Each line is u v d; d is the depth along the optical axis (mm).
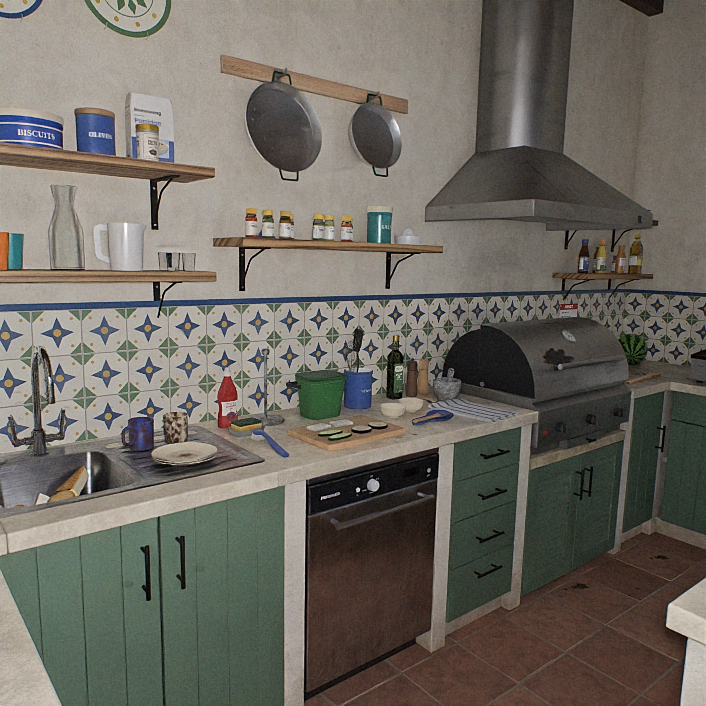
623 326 4263
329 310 2668
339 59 2541
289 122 2392
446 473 2368
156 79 2093
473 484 2474
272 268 2477
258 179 2384
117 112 2029
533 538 2804
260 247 2241
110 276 1857
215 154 2261
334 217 2633
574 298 3849
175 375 2266
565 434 2818
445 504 2389
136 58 2044
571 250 3779
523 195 2545
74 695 1565
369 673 2333
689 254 3899
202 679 1798
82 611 1549
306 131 2441
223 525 1772
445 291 3127
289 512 1920
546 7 2857
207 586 1766
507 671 2361
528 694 2240
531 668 2382
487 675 2337
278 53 2365
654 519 3597
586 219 2733
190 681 1773
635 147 4083
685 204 3893
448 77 2939
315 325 2633
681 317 3956
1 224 1865
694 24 3767
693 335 3908
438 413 2484
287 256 2513
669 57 3896
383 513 2094
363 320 2796
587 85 3652
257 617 1894
